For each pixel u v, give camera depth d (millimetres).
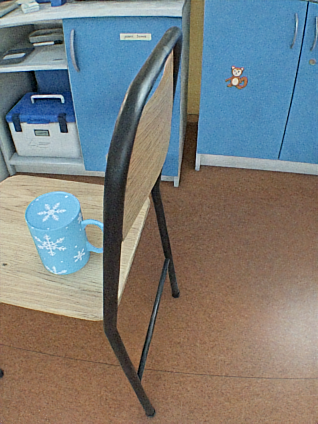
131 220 427
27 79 1596
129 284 1169
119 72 1164
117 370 956
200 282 1173
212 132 1432
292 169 1582
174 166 1421
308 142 1401
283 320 1062
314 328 1035
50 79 1602
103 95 1233
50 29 1455
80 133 1359
